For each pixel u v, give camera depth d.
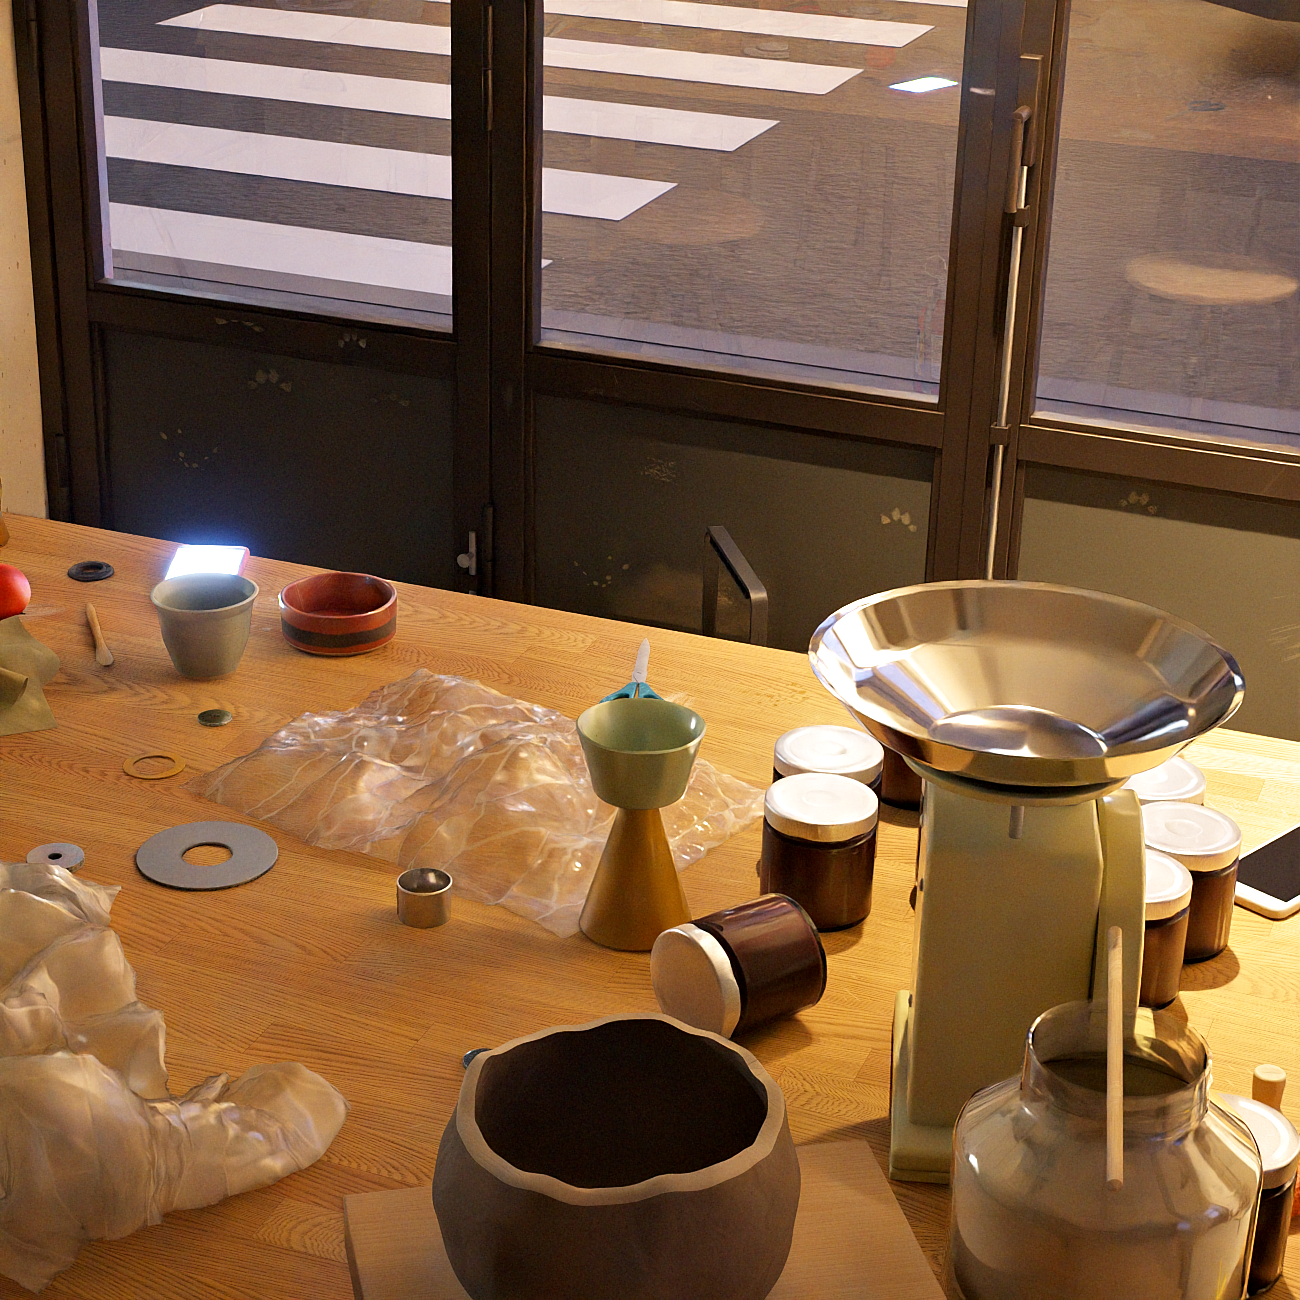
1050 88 3.348
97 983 1.869
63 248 3.983
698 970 1.785
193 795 2.139
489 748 2.147
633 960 1.917
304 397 3.948
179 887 1.994
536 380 3.771
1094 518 3.559
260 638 2.431
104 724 2.256
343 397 3.923
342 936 1.938
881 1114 1.743
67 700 2.298
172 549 2.627
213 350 3.976
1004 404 3.508
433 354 3.817
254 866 2.026
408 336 3.822
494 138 3.652
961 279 3.480
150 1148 1.483
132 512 4.145
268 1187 1.651
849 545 3.708
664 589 3.845
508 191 3.674
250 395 3.982
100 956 1.894
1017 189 3.340
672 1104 1.450
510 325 3.752
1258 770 2.232
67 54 3.853
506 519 3.875
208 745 2.224
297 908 1.974
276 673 2.361
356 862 2.042
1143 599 3.577
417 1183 1.659
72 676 2.344
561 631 2.464
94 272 3.989
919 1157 1.665
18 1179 1.433
